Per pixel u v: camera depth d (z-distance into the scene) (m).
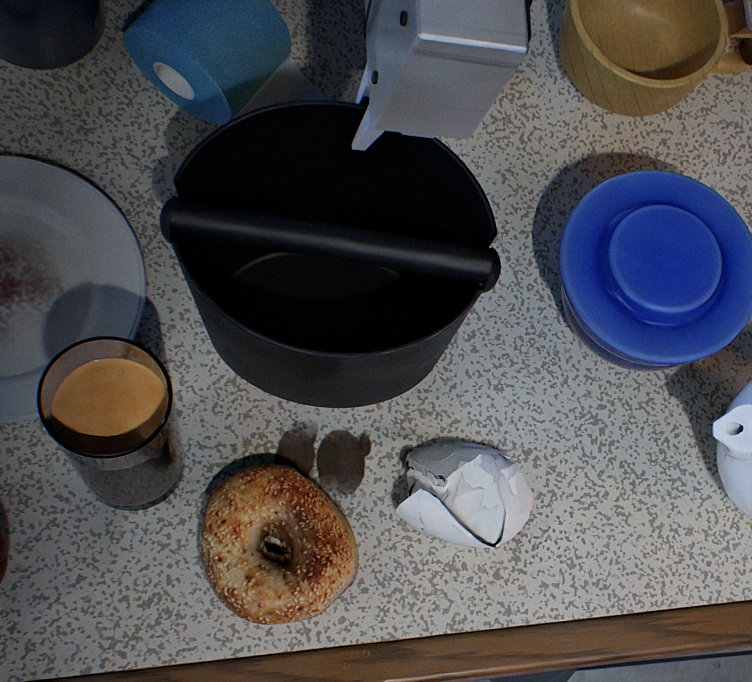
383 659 0.817
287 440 0.839
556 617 0.847
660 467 0.888
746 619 0.873
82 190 0.834
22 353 0.813
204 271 0.807
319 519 0.802
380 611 0.825
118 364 0.721
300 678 0.804
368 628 0.821
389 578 0.831
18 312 0.819
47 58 0.853
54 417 0.706
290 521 0.797
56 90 0.866
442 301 0.854
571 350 0.896
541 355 0.890
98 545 0.800
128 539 0.804
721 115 0.967
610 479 0.879
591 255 0.831
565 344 0.896
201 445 0.828
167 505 0.814
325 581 0.789
